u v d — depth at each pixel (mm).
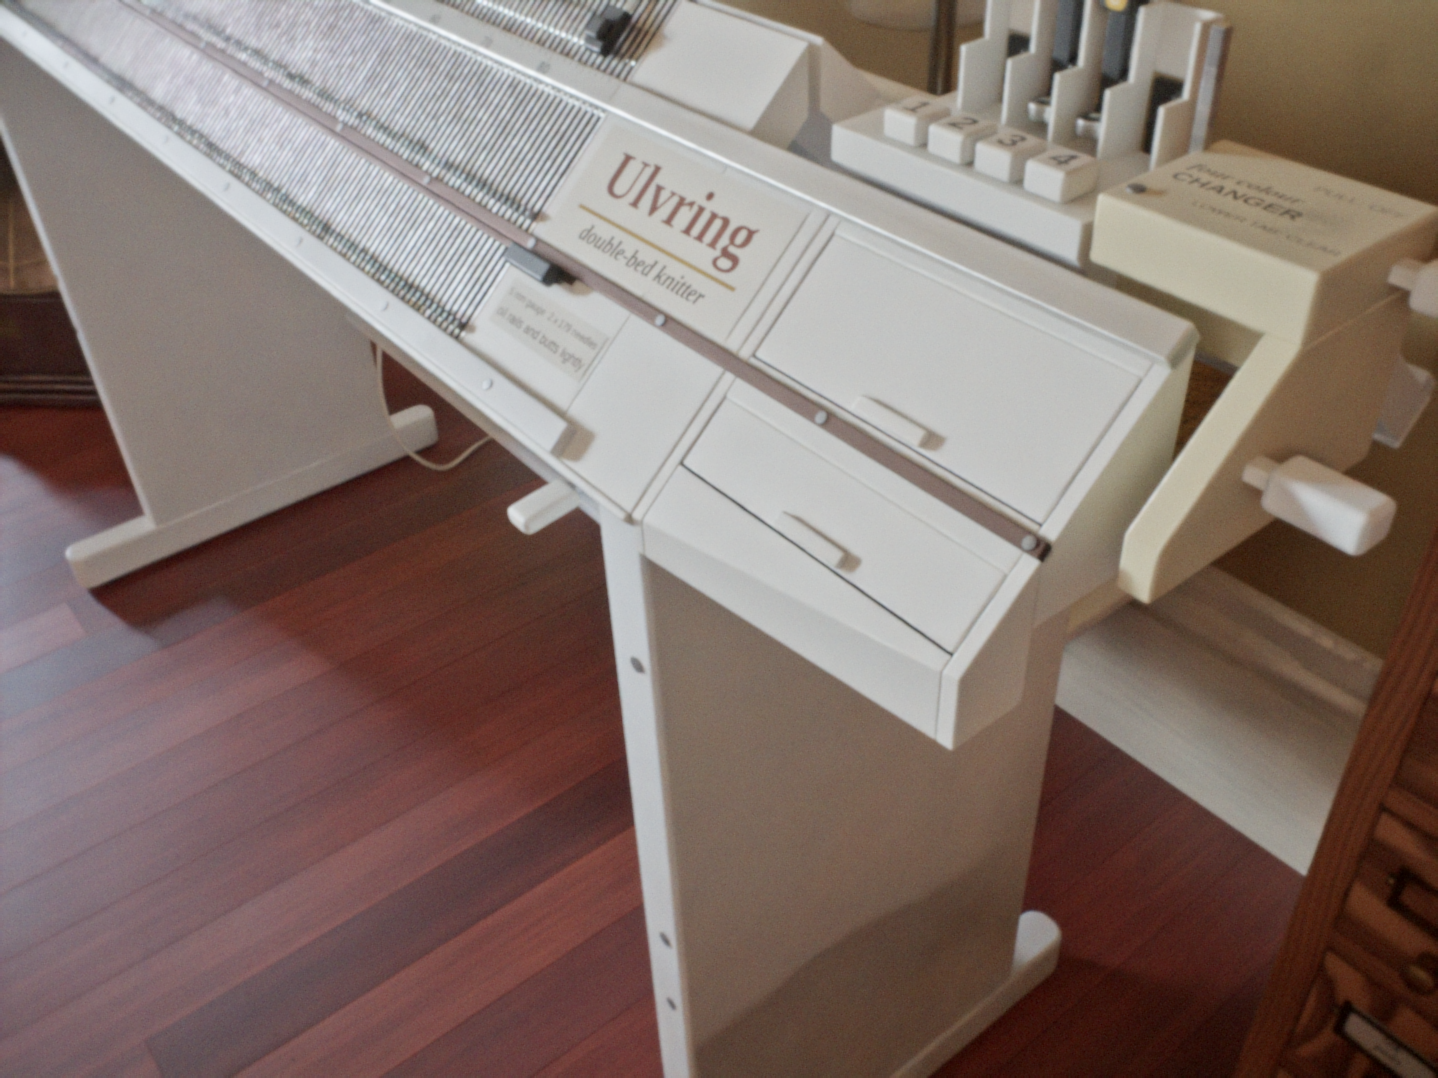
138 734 1353
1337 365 395
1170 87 447
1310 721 1089
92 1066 1064
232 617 1492
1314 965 829
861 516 440
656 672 584
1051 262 441
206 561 1574
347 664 1424
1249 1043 909
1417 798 716
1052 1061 1037
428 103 660
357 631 1465
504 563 1550
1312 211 393
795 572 448
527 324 564
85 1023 1095
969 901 919
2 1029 1093
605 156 571
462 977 1116
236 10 806
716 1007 760
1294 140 913
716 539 471
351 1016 1091
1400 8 823
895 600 423
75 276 1359
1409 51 829
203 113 787
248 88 767
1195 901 1148
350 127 687
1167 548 379
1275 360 378
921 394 443
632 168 558
